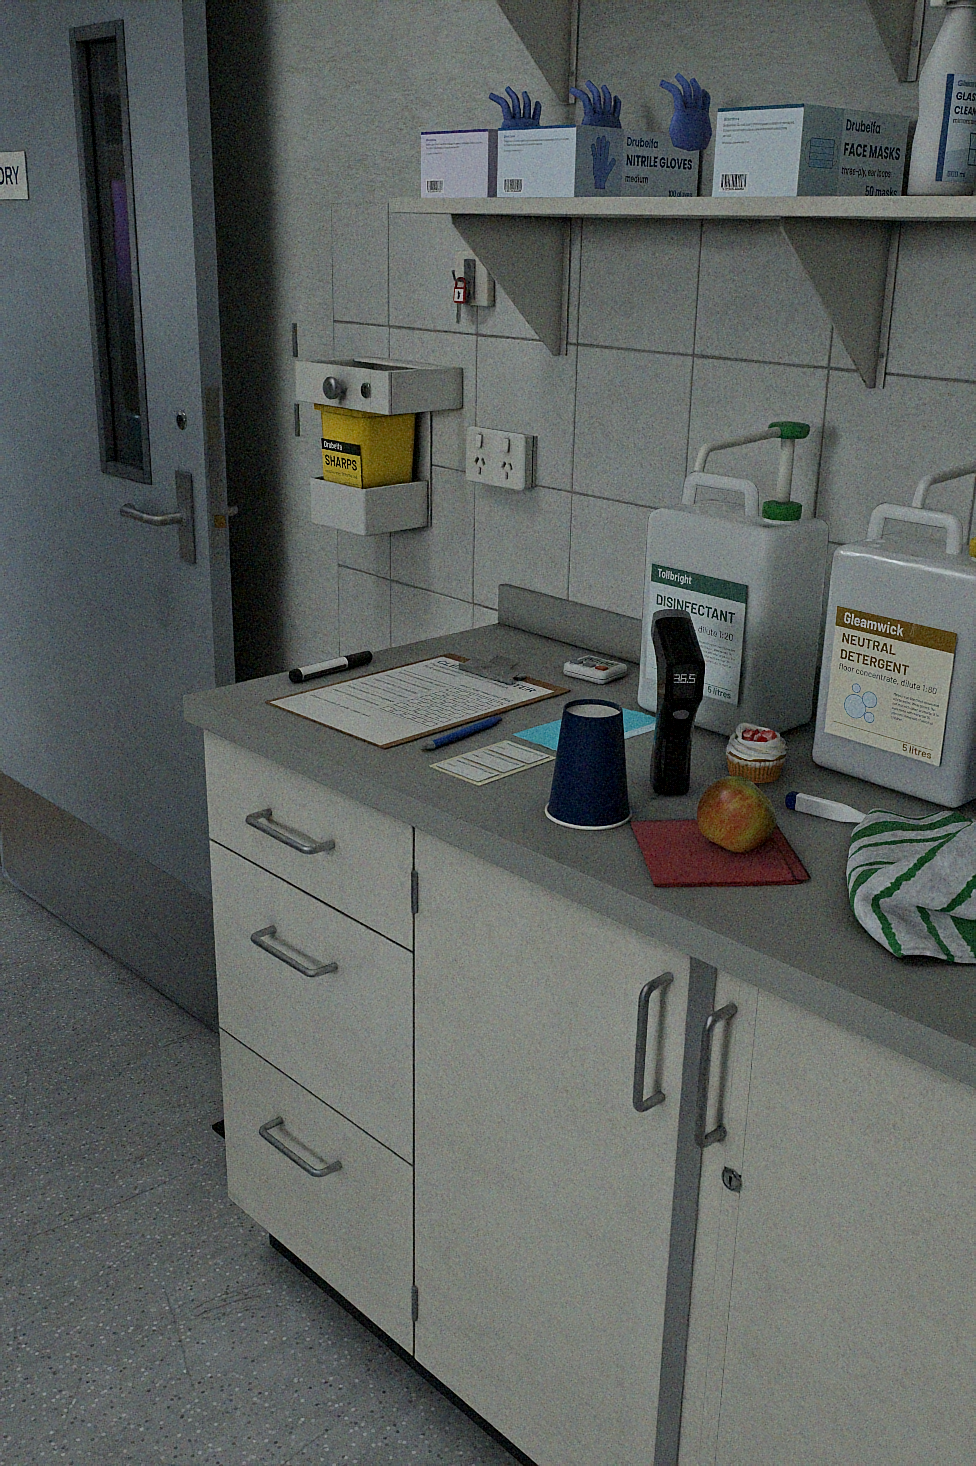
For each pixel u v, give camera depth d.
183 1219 2.194
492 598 2.165
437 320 2.121
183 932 2.696
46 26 2.353
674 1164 1.344
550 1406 1.578
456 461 2.157
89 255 2.406
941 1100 1.104
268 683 1.837
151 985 2.866
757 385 1.729
